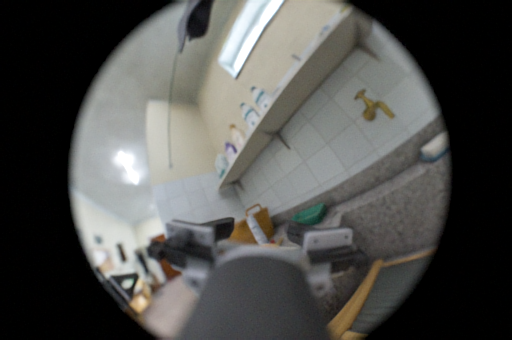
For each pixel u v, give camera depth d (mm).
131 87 743
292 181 649
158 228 3807
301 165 589
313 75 342
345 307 96
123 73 570
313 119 487
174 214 697
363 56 252
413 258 132
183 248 63
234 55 910
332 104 409
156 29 454
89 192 1097
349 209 347
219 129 1094
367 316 62
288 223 130
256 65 613
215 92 1024
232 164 687
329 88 395
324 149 487
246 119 610
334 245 72
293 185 649
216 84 985
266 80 599
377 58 218
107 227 1572
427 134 170
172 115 1114
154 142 843
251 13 557
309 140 528
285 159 650
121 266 1467
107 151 1023
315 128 494
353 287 186
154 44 562
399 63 172
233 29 652
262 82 622
